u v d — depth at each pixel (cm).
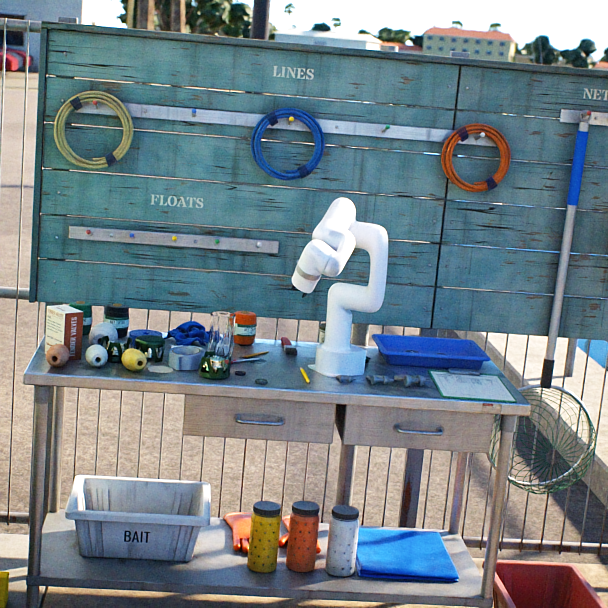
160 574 386.8
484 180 422.7
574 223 428.4
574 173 418.6
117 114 408.4
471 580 402.7
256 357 401.5
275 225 420.9
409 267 427.5
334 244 364.1
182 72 407.9
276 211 419.9
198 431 371.3
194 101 410.0
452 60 411.7
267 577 391.5
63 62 404.4
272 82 410.7
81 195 414.0
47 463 434.9
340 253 359.6
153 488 418.6
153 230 418.4
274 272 424.4
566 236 424.2
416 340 428.1
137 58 405.9
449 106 416.6
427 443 377.4
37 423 367.7
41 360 375.3
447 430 377.0
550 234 428.6
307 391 368.3
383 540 425.2
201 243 419.6
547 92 417.8
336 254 358.9
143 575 385.0
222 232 420.2
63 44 403.2
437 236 425.7
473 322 433.4
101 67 405.7
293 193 419.0
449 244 427.8
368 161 418.6
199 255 421.3
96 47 404.2
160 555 395.7
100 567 388.0
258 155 408.6
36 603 380.4
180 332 410.6
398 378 384.7
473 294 431.2
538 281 431.8
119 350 378.2
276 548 394.7
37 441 368.8
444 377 394.9
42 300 420.6
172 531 392.6
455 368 402.9
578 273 432.2
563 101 418.9
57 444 423.3
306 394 368.4
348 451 450.4
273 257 423.3
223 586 382.9
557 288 429.1
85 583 379.3
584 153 417.0
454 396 374.1
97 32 412.8
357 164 418.5
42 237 416.2
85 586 379.6
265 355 405.1
